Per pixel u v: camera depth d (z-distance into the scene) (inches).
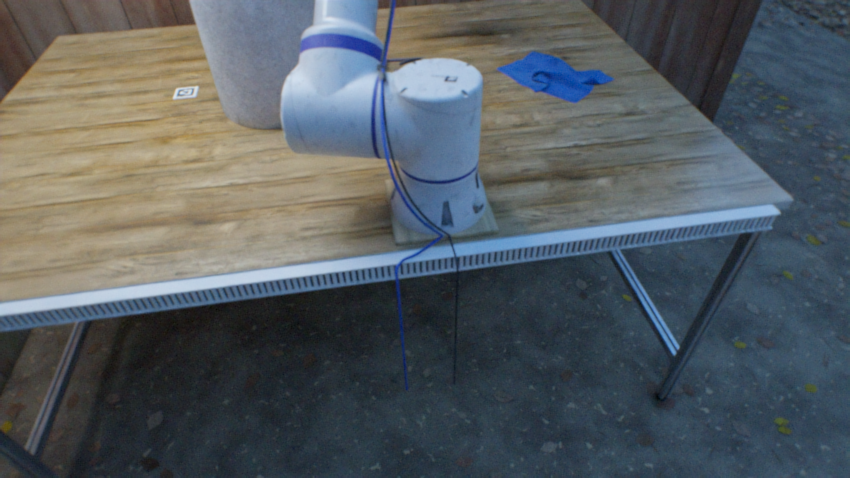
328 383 69.80
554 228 41.66
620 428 64.17
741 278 81.19
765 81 126.42
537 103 55.98
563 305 78.29
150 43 70.33
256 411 67.14
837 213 91.43
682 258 84.42
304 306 79.51
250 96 51.12
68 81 62.79
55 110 57.74
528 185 45.76
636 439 63.00
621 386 68.30
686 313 76.59
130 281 38.74
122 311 38.54
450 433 64.29
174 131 53.87
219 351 73.99
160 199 45.74
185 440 64.57
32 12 73.84
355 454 62.72
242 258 40.17
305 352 73.47
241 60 48.62
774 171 100.61
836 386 67.46
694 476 59.79
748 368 69.71
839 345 71.92
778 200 43.39
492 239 41.04
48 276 39.34
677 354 60.74
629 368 70.21
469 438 63.77
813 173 99.82
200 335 76.10
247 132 53.34
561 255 41.84
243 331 76.41
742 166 46.91
